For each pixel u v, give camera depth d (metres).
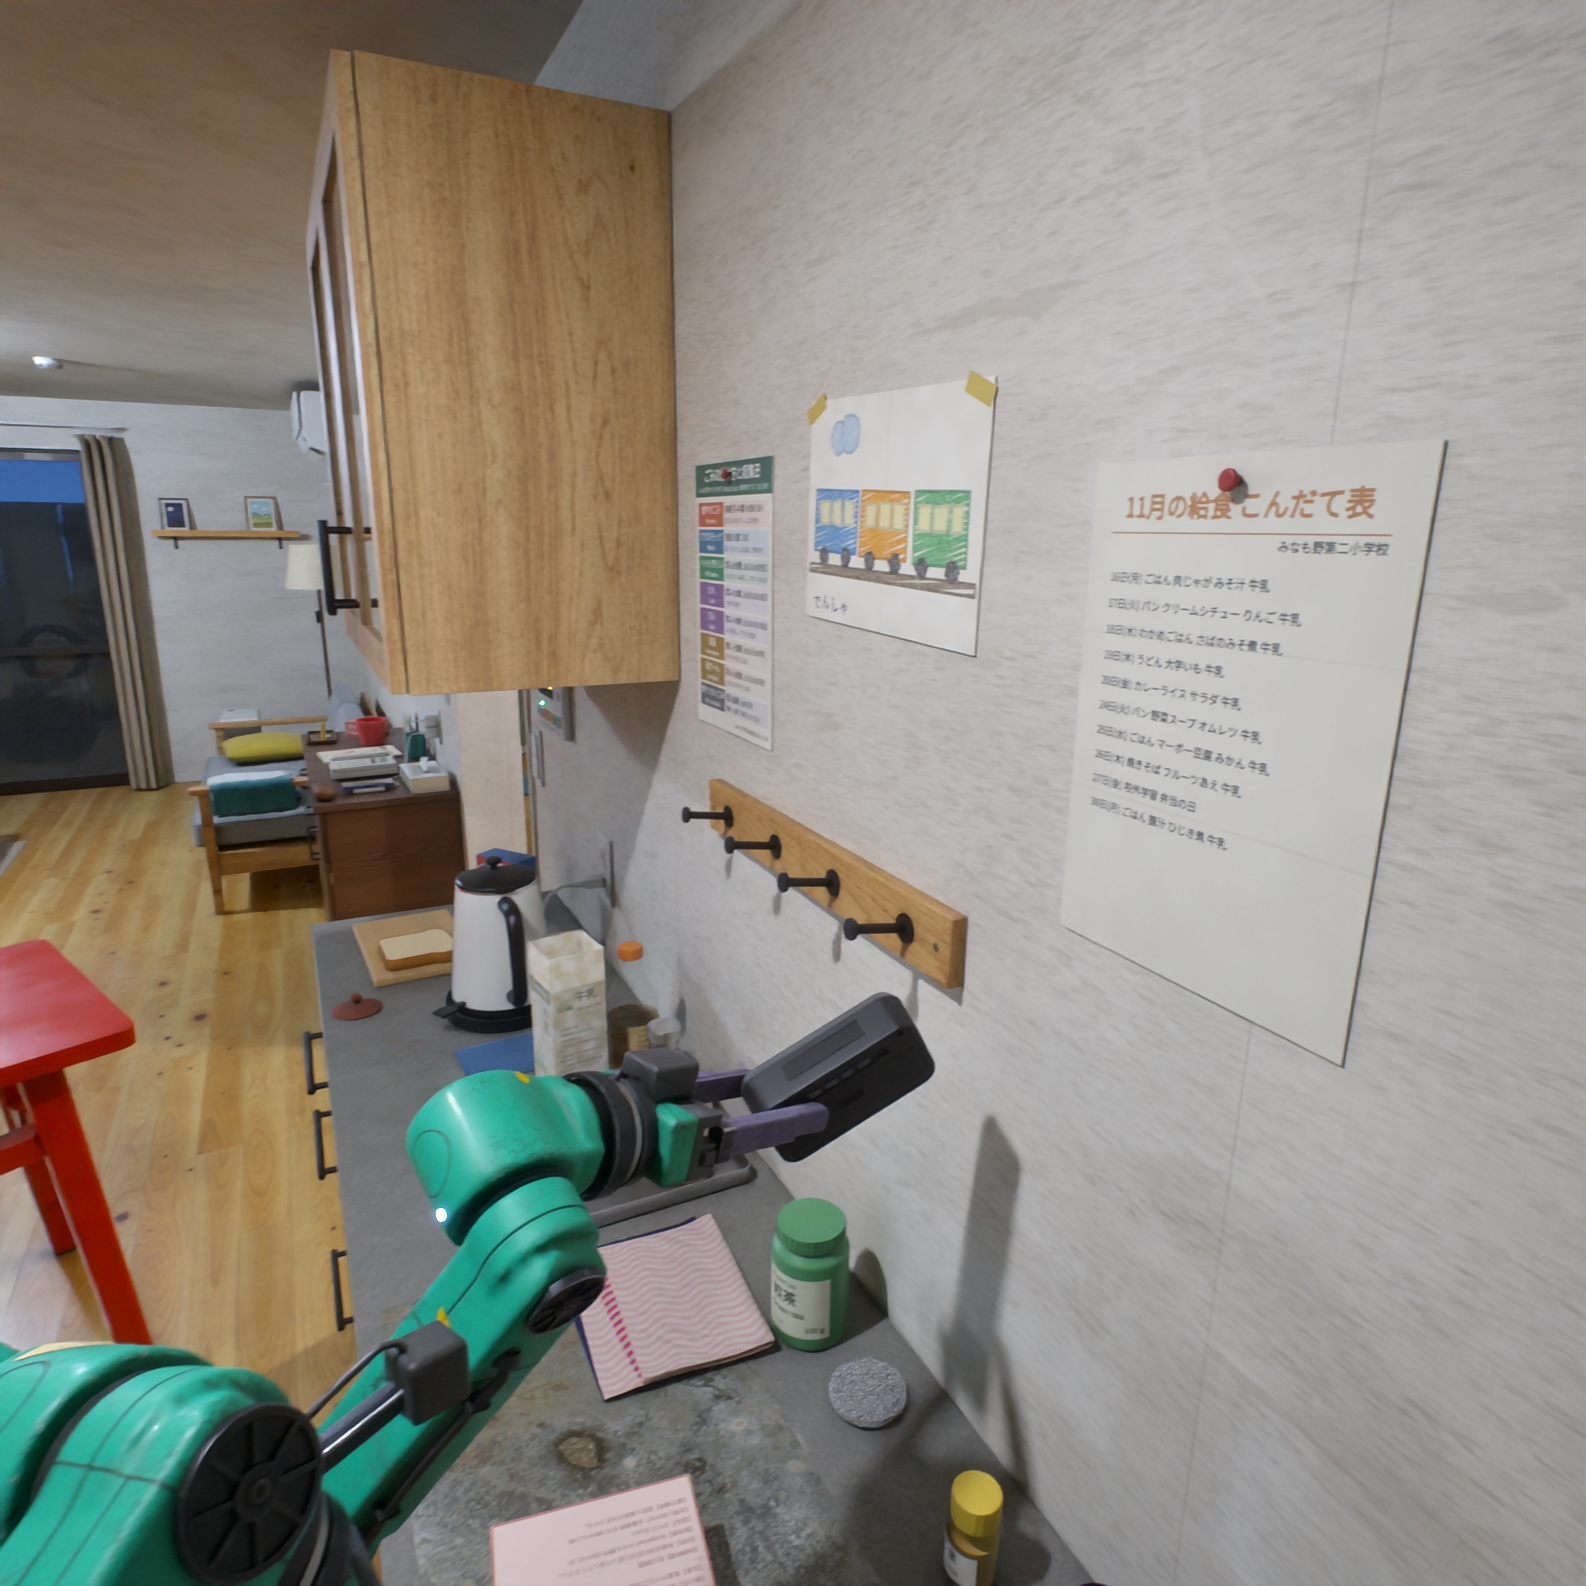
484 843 3.174
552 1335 0.496
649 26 1.179
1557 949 0.420
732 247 1.045
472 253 1.095
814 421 0.926
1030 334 0.662
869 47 0.790
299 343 3.994
